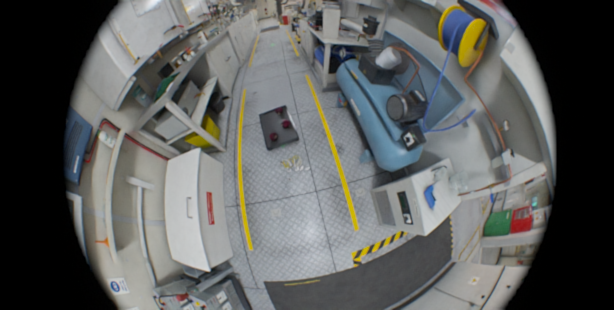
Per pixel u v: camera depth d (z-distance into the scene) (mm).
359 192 963
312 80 1472
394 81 727
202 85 925
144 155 457
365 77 733
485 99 175
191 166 695
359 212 905
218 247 643
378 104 634
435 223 384
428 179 471
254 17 2691
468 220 691
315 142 1134
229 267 683
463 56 150
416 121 562
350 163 1056
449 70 346
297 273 729
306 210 924
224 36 1008
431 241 720
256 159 1084
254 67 1691
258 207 932
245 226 869
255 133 1186
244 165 1065
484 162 255
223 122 1207
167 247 431
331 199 952
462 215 745
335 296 624
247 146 1135
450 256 574
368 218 883
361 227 859
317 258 779
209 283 386
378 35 777
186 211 534
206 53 718
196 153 733
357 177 1010
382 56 527
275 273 724
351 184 991
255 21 2875
